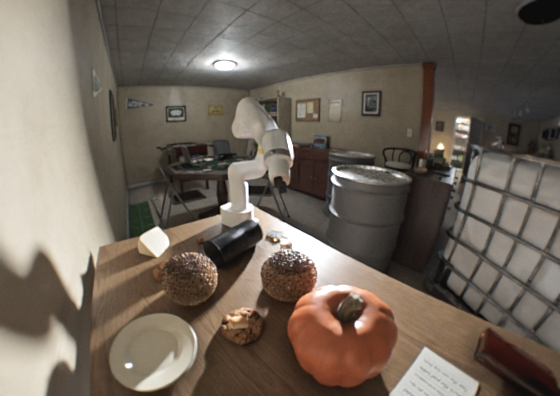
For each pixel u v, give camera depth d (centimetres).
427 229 141.4
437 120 526.5
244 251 65.2
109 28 112.8
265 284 46.9
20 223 21.4
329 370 22.6
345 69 285.7
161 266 53.8
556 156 205.3
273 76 358.2
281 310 45.1
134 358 26.3
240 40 188.2
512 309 58.4
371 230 128.8
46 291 23.8
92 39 83.1
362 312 29.7
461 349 26.9
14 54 18.5
